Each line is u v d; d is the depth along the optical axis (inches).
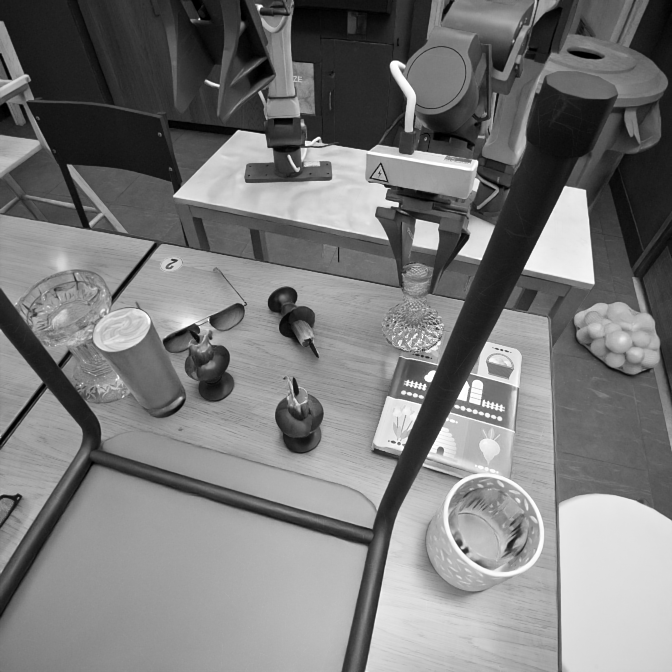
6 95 49.51
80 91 97.14
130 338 17.95
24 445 21.35
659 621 22.18
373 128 80.67
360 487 20.17
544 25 20.95
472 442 20.27
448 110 13.26
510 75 15.09
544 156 6.35
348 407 22.83
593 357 60.67
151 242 31.29
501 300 8.44
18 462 20.78
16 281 28.80
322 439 21.69
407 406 21.56
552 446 21.43
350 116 80.04
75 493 19.20
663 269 63.92
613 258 74.06
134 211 82.20
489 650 16.13
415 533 18.88
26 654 15.32
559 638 16.31
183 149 96.98
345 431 21.97
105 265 29.76
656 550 24.43
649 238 68.49
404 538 18.75
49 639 15.66
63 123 41.33
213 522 18.50
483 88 16.41
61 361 24.69
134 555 17.61
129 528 18.29
